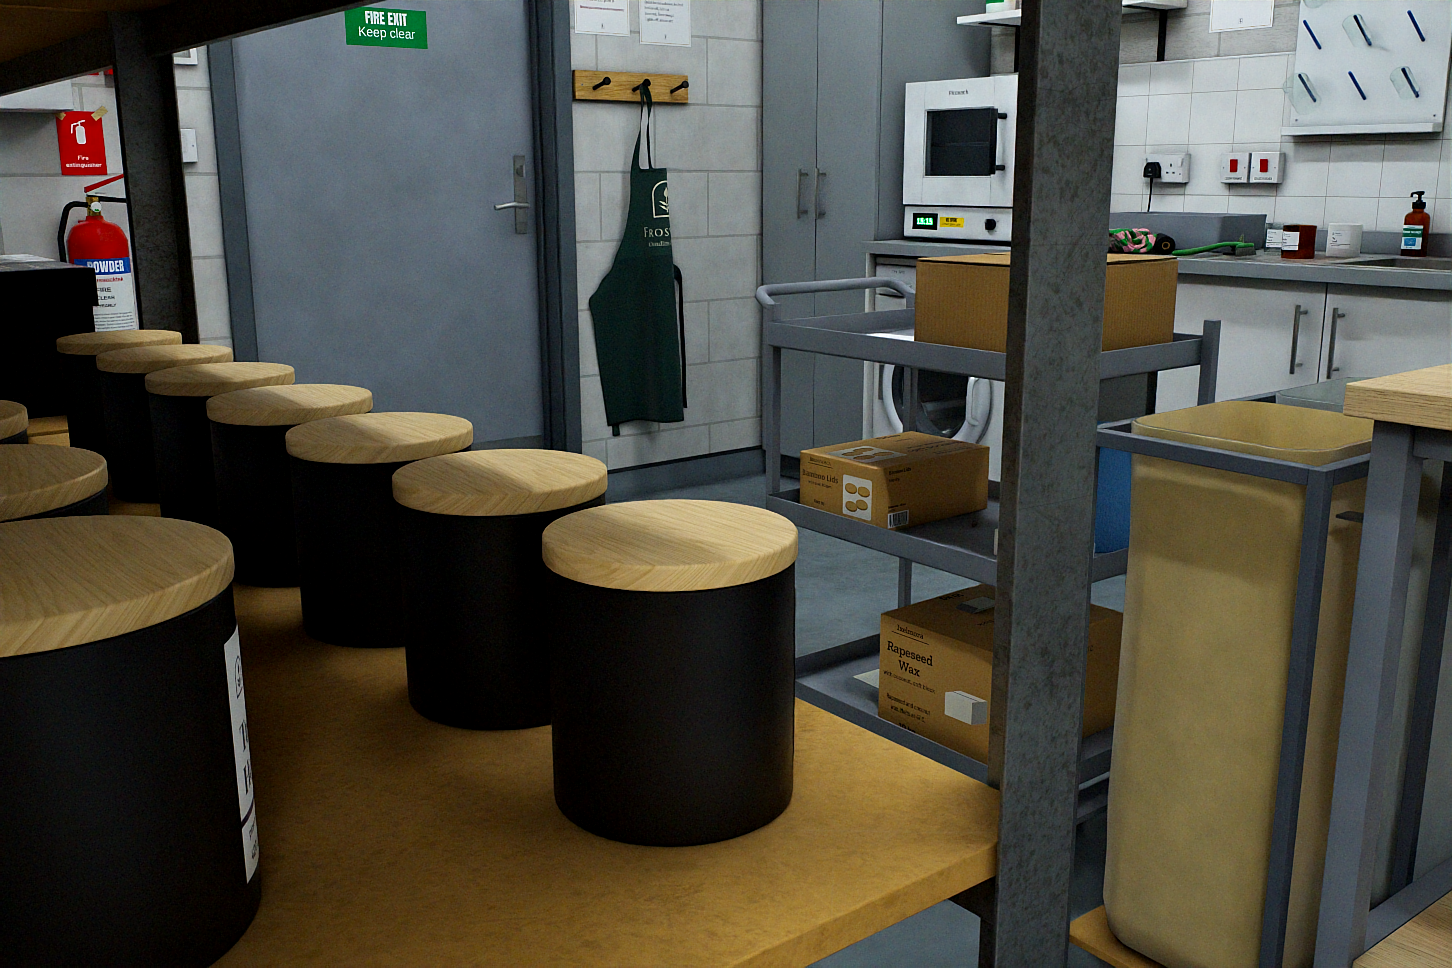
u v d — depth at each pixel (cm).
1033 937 42.4
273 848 40.7
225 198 364.4
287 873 39.3
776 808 42.3
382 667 55.7
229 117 361.2
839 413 463.1
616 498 465.2
